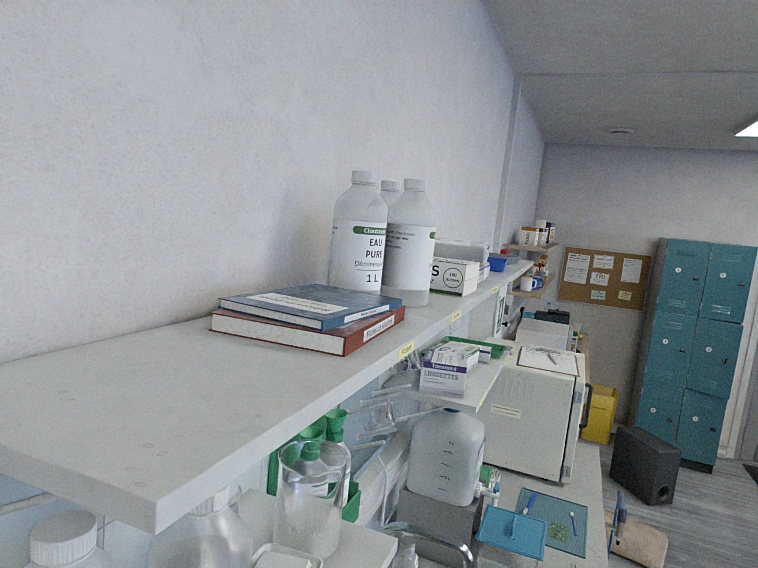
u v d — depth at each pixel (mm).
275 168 768
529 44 2248
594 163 4650
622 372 4725
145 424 342
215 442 326
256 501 780
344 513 960
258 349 536
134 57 513
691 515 3475
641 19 1881
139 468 288
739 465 4341
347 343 541
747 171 4234
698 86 2626
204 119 615
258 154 724
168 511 268
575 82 2760
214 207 654
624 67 2436
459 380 1304
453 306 912
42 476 289
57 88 446
